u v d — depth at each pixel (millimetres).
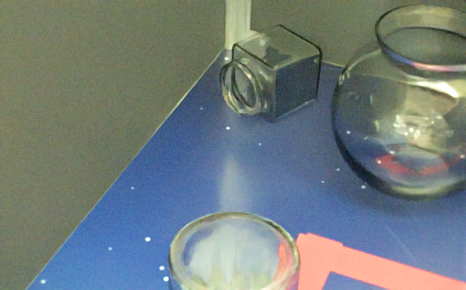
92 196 656
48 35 533
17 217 557
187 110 767
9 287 572
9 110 514
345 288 605
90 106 612
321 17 809
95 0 577
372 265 624
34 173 563
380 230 653
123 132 678
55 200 601
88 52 588
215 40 821
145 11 656
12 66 504
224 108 771
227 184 690
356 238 645
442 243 644
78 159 617
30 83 528
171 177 694
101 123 636
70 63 568
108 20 603
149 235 641
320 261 625
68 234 635
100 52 604
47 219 597
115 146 671
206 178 695
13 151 531
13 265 569
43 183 578
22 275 585
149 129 727
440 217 667
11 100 513
